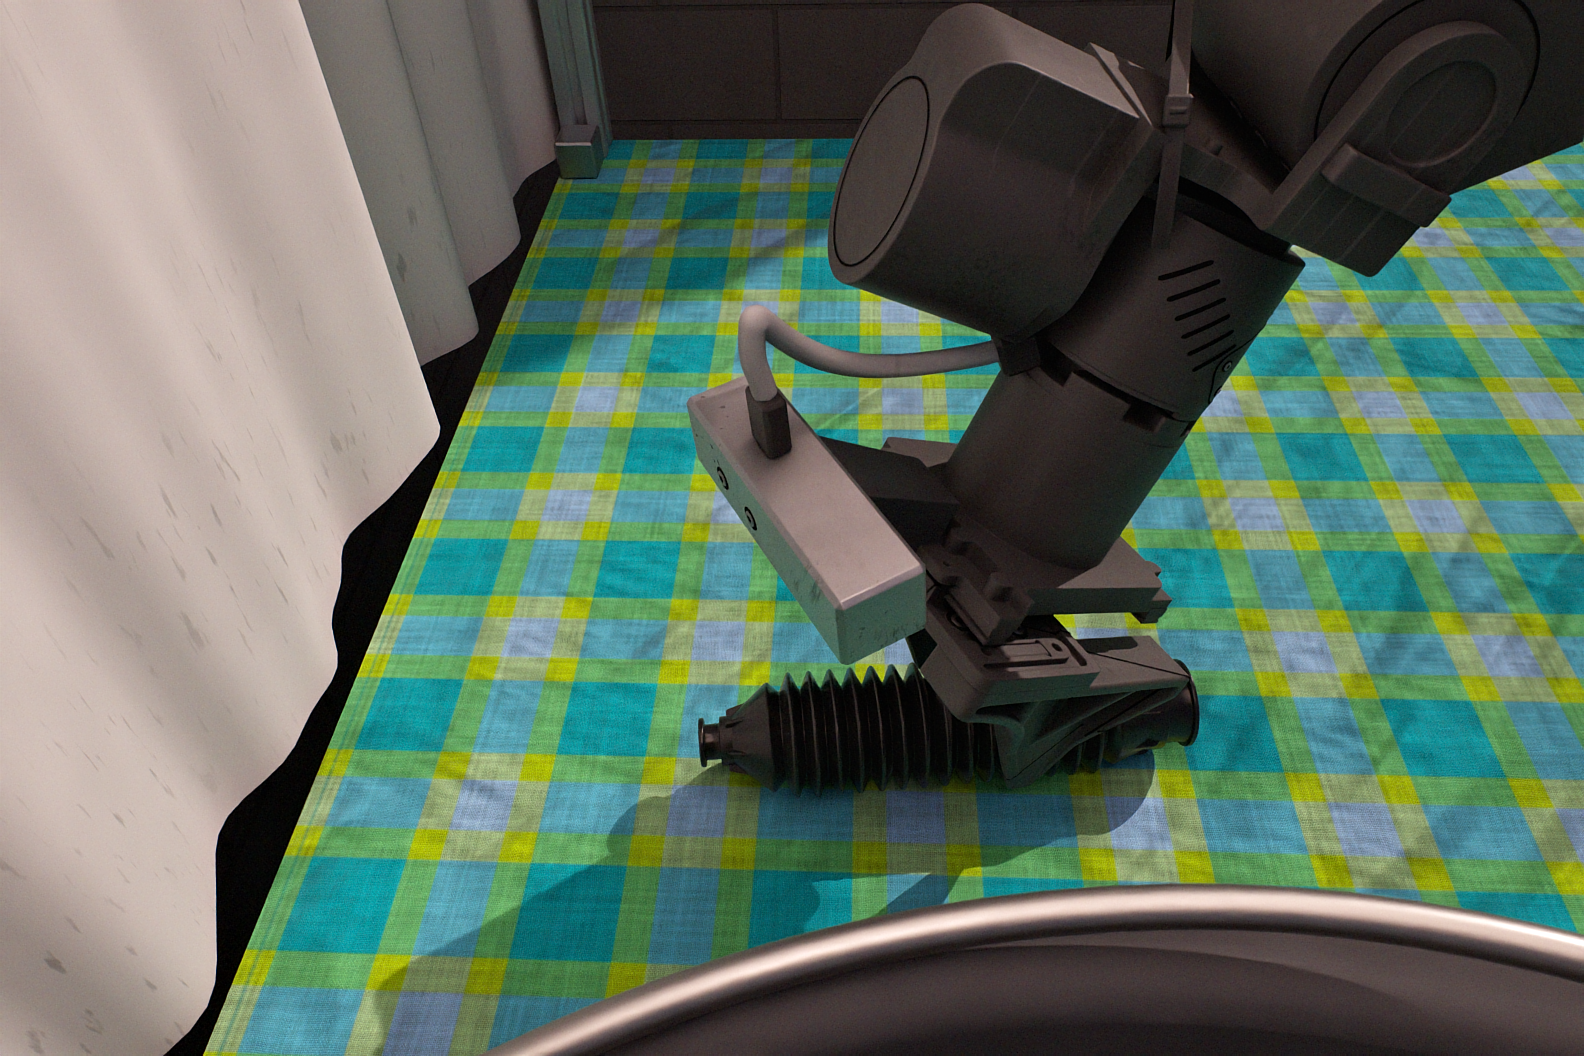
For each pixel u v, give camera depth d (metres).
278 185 0.447
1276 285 0.289
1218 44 0.279
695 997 0.108
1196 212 0.281
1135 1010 0.114
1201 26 0.287
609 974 0.385
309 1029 0.375
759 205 0.754
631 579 0.516
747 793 0.434
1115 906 0.112
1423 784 0.428
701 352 0.639
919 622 0.279
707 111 1.994
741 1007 0.113
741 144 0.818
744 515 0.307
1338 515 0.531
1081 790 0.431
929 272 0.270
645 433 0.589
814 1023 0.112
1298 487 0.545
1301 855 0.409
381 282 0.521
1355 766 0.434
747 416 0.307
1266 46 0.256
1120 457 0.310
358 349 0.514
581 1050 0.106
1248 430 0.576
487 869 0.415
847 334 0.647
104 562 0.351
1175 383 0.299
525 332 0.658
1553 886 0.397
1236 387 0.602
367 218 0.506
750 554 0.525
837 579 0.265
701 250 0.716
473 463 0.576
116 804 0.347
